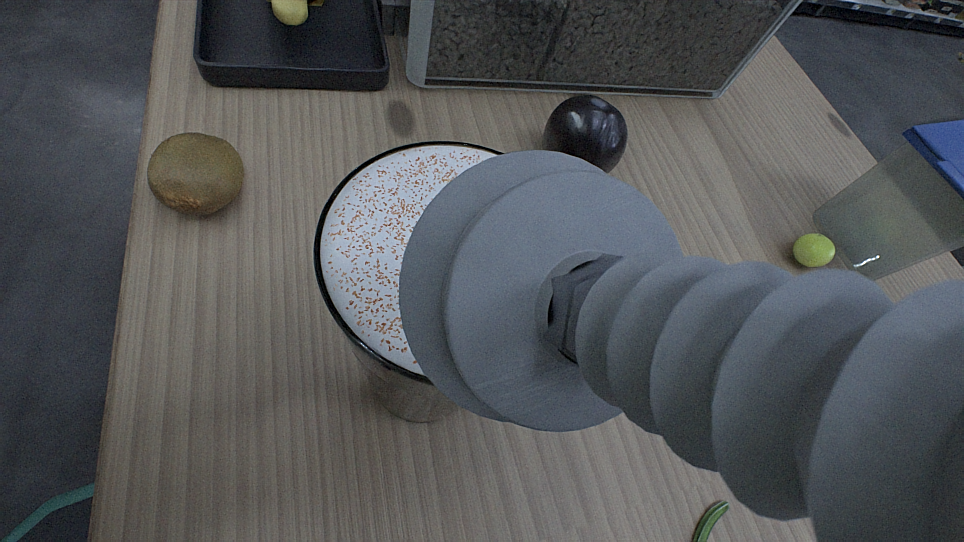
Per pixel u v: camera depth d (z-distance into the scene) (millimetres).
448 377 65
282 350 243
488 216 51
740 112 487
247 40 345
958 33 3431
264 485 211
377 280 117
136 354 224
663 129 434
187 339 234
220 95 317
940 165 310
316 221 288
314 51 358
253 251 267
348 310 112
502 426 254
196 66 325
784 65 571
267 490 211
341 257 118
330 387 241
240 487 209
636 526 246
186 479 205
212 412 220
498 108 386
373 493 221
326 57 358
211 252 260
